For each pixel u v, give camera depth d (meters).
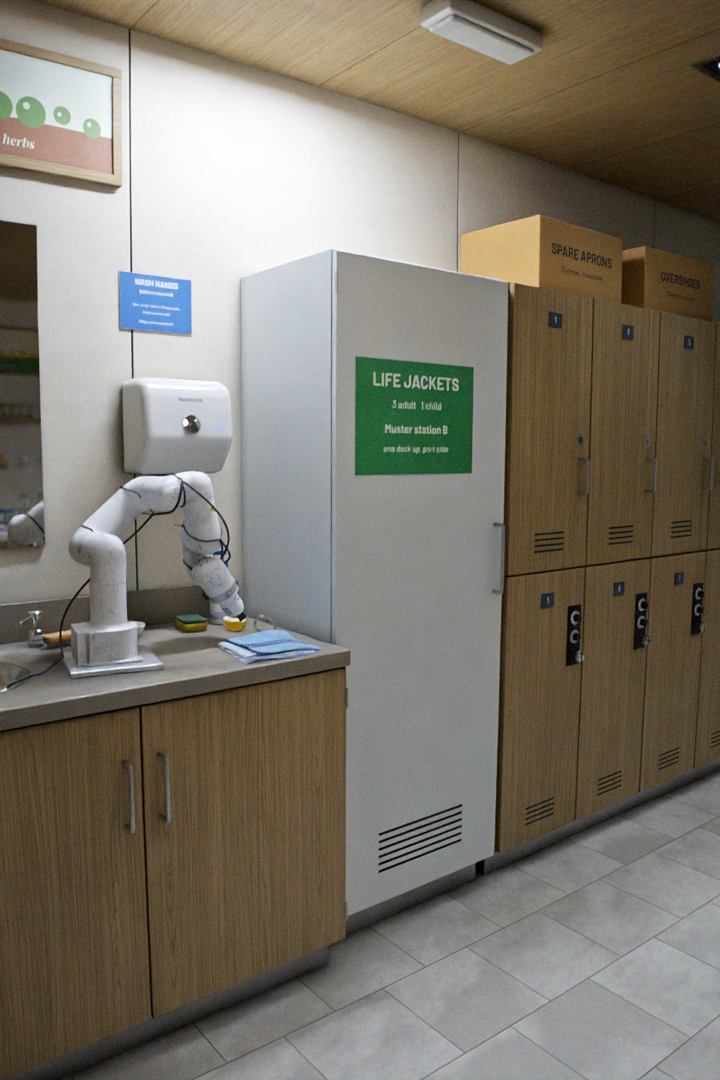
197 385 2.181
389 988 2.087
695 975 2.124
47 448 2.095
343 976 2.136
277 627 2.283
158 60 2.171
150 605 2.292
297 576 2.239
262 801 1.932
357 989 2.082
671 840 2.894
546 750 2.689
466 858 2.502
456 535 2.349
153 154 2.190
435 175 2.795
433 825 2.401
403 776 2.309
